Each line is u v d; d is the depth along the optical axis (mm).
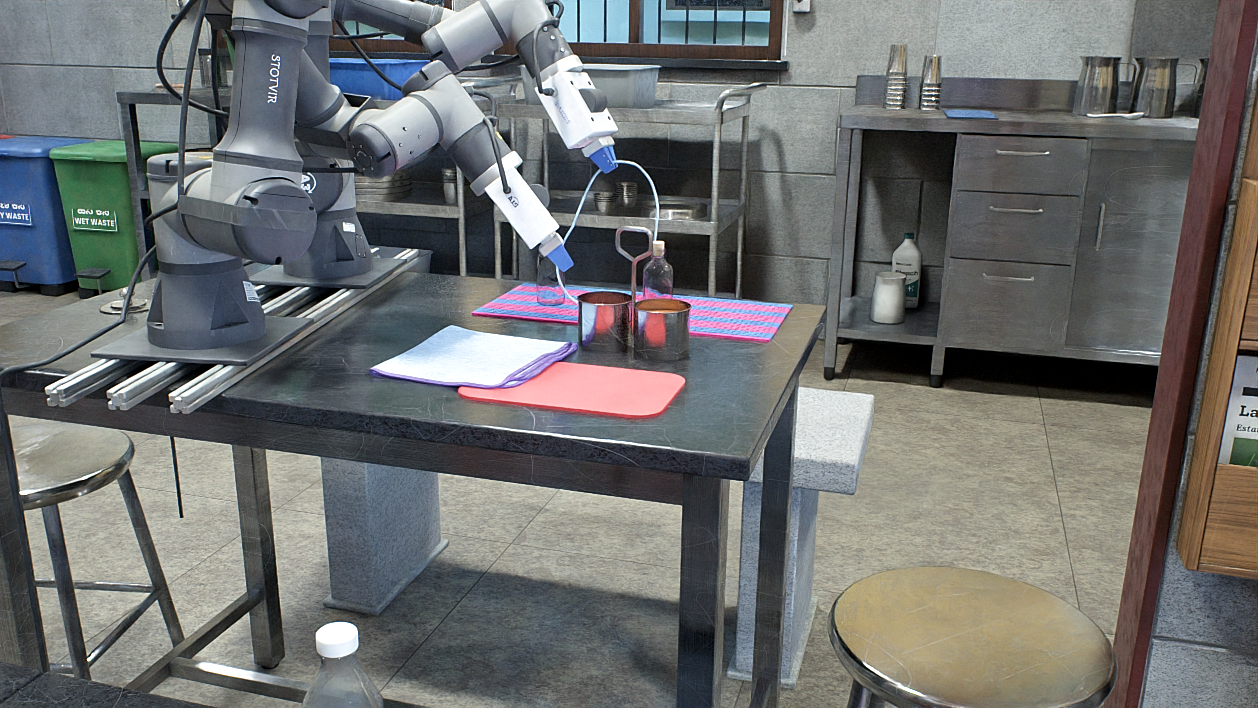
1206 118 1418
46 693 1125
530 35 1390
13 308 4358
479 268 4385
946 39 3648
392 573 2207
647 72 3630
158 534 2467
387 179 3925
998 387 3548
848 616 1273
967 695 1125
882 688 1152
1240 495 1366
